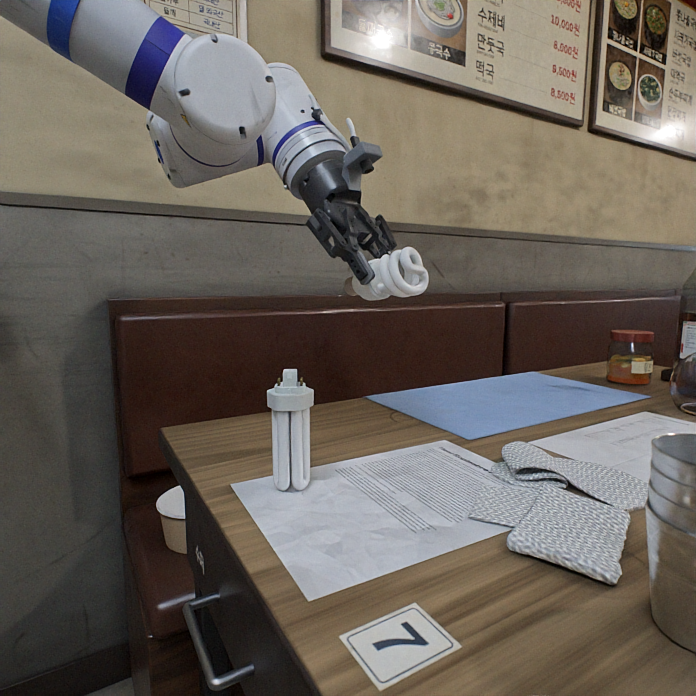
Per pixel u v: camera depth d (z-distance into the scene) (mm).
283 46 1135
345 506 455
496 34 1452
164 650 747
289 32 1138
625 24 1780
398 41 1274
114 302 960
